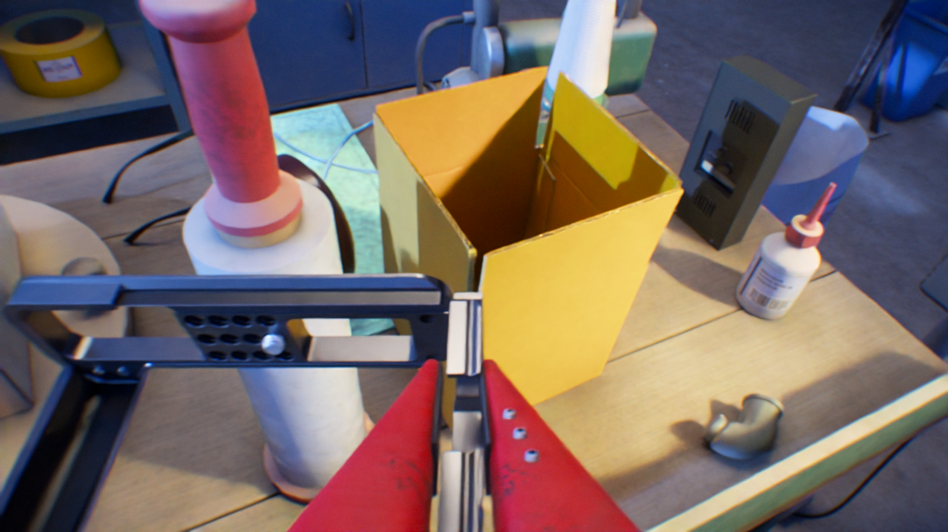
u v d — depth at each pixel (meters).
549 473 0.116
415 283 0.184
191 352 0.211
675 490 0.511
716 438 0.521
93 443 0.207
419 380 0.160
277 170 0.298
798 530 1.366
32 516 0.190
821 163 1.251
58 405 0.208
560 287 0.423
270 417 0.404
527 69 0.661
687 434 0.547
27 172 0.734
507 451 0.125
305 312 0.185
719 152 0.664
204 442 0.514
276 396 0.380
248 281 0.186
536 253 0.373
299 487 0.481
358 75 2.256
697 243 0.721
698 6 3.281
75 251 0.589
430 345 0.198
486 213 0.575
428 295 0.184
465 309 0.177
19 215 0.618
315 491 0.479
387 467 0.118
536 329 0.452
